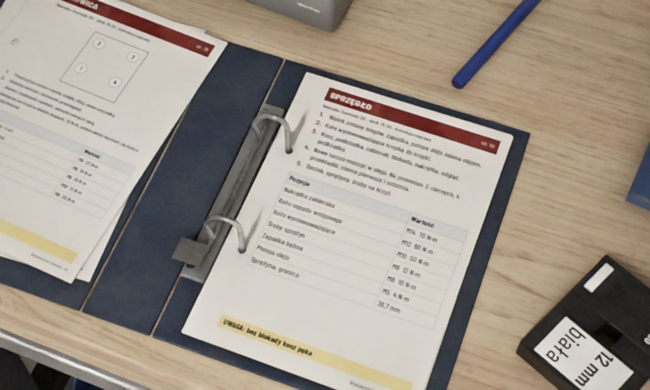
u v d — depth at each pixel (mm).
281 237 697
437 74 770
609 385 637
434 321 669
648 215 713
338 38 786
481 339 669
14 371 1067
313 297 676
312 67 770
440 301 675
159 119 745
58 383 1215
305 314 671
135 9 793
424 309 673
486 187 716
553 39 786
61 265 689
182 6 800
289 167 724
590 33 789
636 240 704
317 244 695
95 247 696
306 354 657
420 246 694
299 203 710
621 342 651
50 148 733
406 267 687
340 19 794
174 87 758
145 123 743
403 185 717
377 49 781
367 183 718
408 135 737
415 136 736
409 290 679
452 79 759
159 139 737
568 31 790
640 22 794
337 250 693
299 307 673
